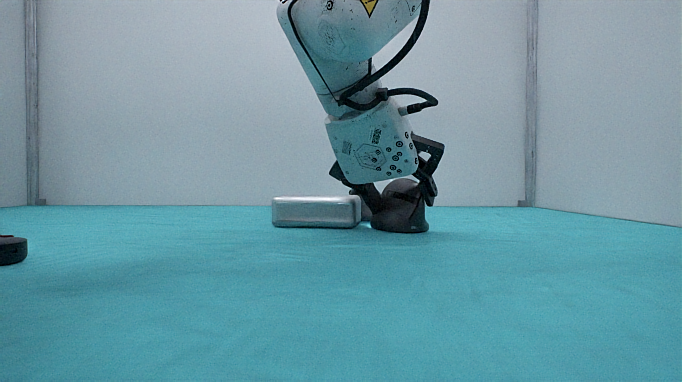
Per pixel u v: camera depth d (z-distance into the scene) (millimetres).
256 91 1206
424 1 407
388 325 216
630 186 798
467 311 239
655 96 735
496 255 419
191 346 188
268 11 1201
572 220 795
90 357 176
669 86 703
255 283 303
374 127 526
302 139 1209
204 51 1203
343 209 638
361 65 491
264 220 774
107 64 1204
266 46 1203
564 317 230
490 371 164
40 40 1203
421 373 162
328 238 538
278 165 1210
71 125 1208
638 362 173
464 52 1203
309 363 171
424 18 411
